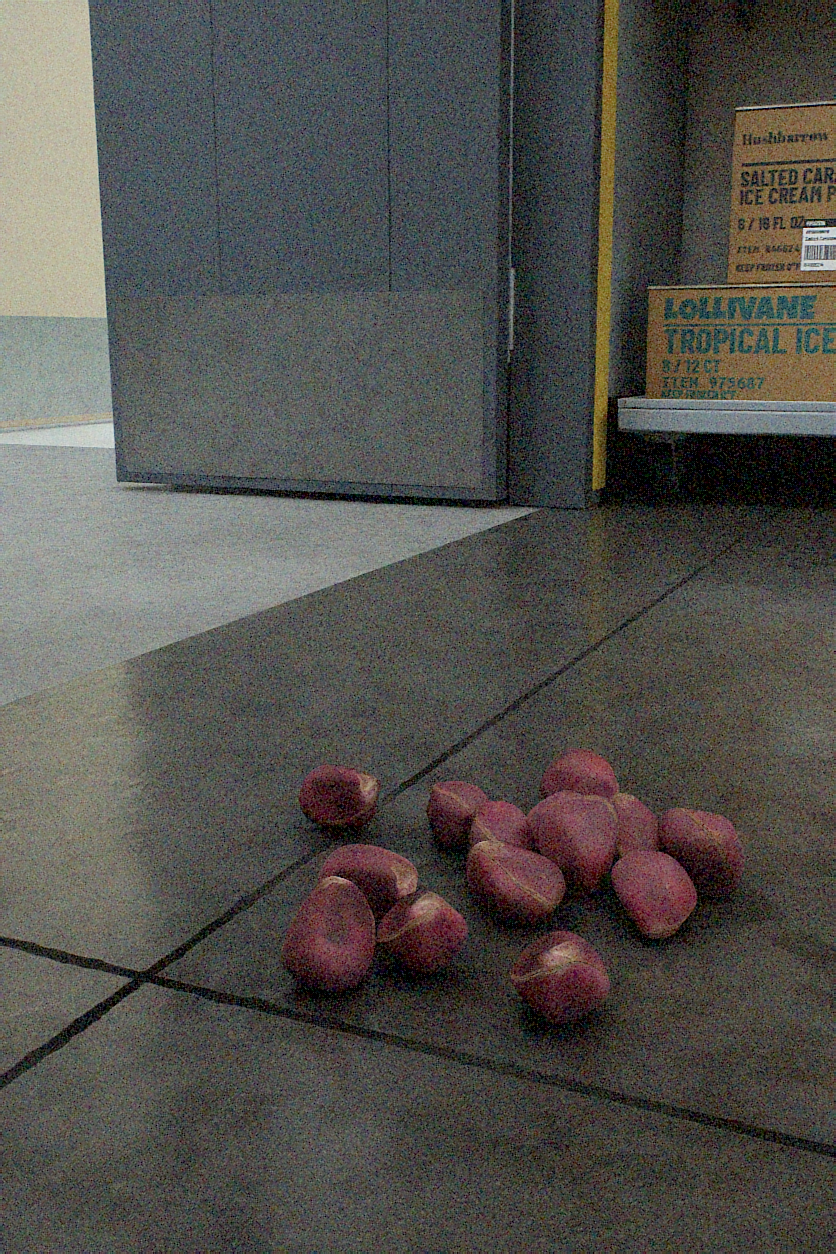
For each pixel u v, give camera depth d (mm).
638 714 799
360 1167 363
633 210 1866
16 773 696
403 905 468
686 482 2079
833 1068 411
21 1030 436
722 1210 344
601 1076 407
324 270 1790
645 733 760
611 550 1417
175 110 1837
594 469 1792
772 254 1750
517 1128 381
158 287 1912
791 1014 444
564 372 1727
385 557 1378
